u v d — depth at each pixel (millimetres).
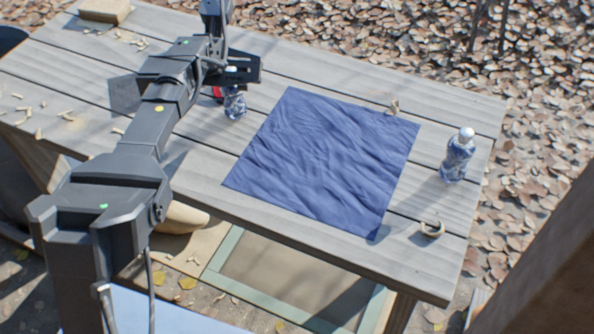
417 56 2673
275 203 804
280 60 1039
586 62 2565
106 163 463
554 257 359
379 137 892
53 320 1517
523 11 2746
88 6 1131
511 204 1870
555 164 2032
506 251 1667
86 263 381
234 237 1343
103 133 915
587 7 2689
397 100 936
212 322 735
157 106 544
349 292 1238
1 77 1027
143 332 727
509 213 1796
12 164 1437
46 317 1524
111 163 463
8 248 1685
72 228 397
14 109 963
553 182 1985
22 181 1502
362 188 818
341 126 911
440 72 2575
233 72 757
